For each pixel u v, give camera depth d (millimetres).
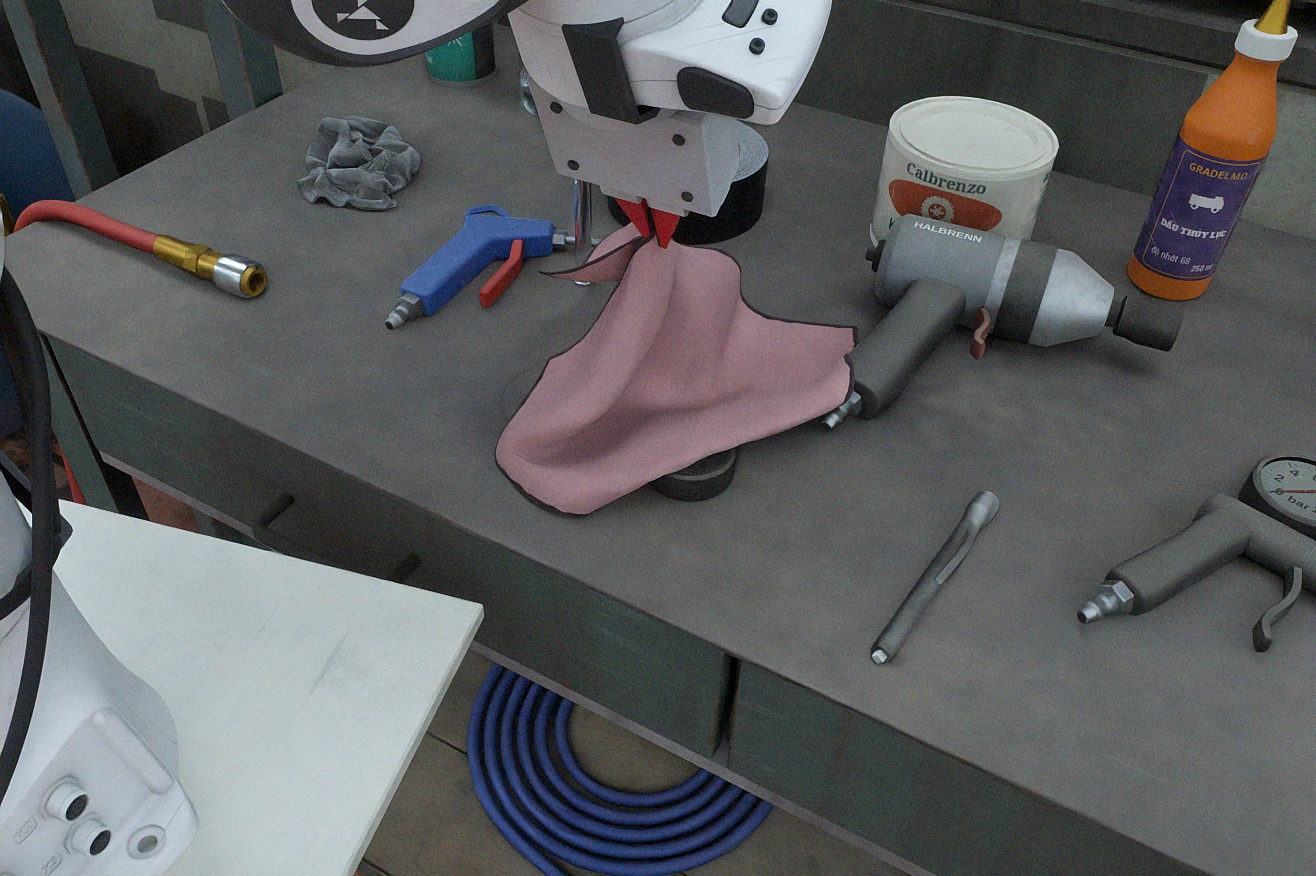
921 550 601
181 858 495
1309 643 561
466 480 630
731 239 834
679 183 519
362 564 749
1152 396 708
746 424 621
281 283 772
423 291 733
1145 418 691
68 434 870
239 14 364
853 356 676
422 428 662
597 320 668
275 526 781
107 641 582
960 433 675
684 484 609
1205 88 967
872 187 901
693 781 1236
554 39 417
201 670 571
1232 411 699
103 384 784
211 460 770
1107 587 562
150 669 570
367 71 1037
